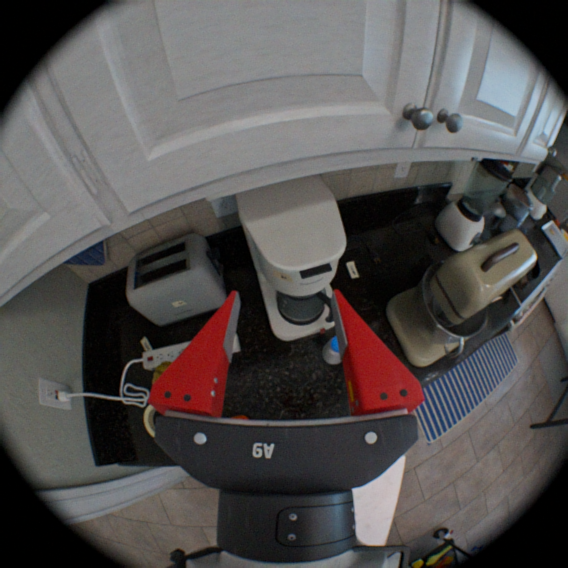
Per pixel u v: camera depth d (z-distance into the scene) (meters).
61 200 0.141
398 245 0.757
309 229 0.376
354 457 0.077
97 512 0.202
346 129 0.200
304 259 0.346
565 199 0.707
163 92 0.120
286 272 0.349
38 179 0.108
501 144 0.251
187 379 0.112
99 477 0.307
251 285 0.705
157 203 0.211
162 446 0.080
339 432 0.087
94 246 0.488
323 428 0.089
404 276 0.694
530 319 1.392
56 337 0.404
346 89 0.163
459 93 0.165
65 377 0.387
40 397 0.263
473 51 0.109
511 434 0.923
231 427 0.089
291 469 0.074
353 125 0.197
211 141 0.172
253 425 0.092
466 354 0.544
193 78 0.118
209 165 0.192
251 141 0.186
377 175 0.686
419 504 0.834
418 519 0.760
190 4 0.061
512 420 0.985
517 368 1.200
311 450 0.081
